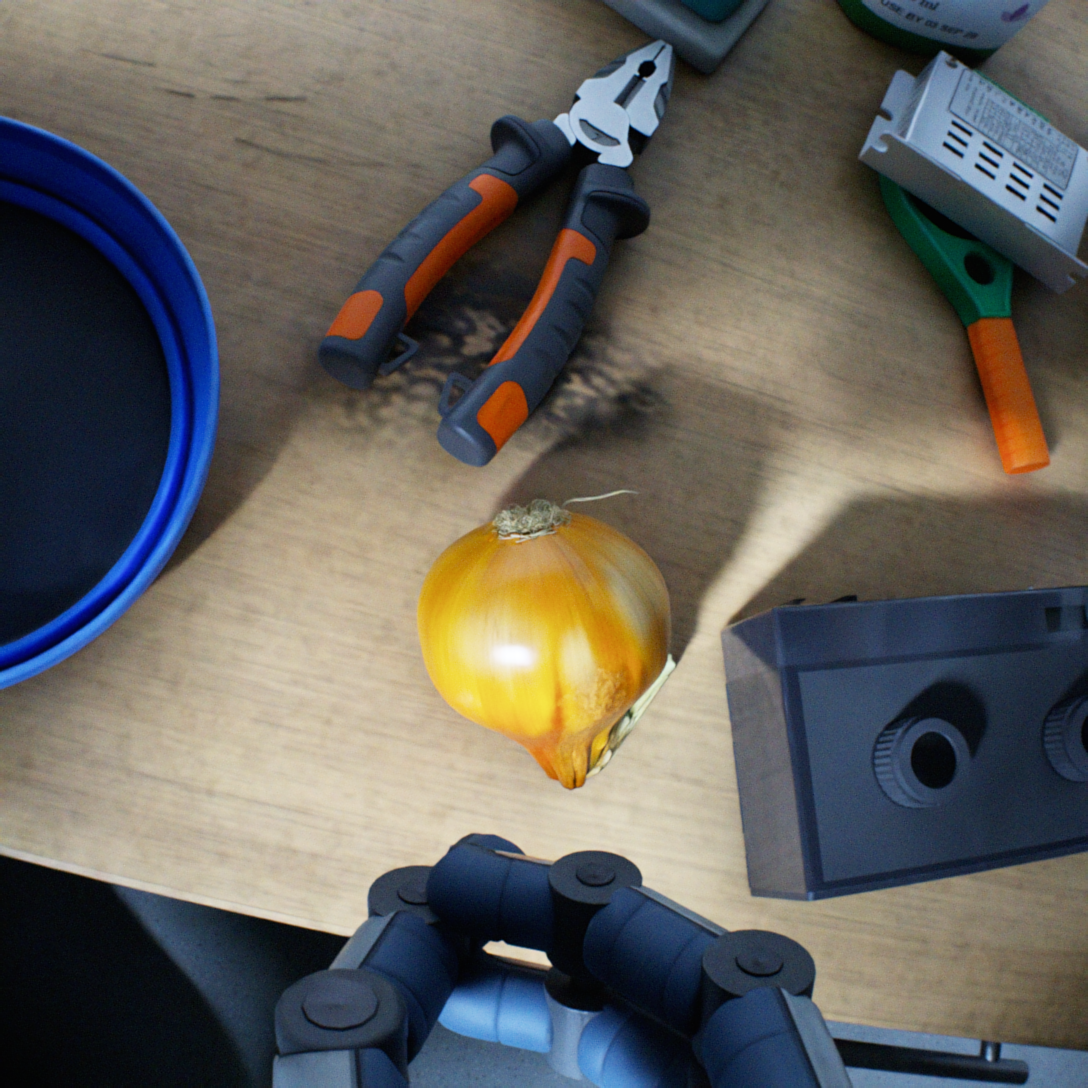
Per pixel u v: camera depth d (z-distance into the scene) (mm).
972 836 361
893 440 444
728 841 387
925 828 358
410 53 432
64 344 366
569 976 212
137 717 349
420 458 393
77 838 335
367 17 431
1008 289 462
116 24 404
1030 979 403
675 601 404
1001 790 368
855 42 492
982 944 401
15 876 1124
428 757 369
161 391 372
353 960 195
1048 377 472
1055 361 476
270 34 419
